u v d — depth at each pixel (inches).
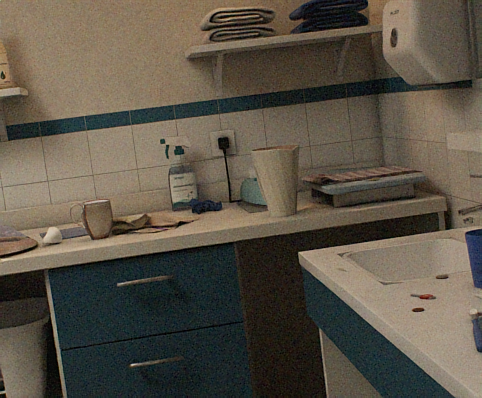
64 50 111.63
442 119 94.86
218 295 93.28
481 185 86.78
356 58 116.86
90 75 112.41
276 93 115.83
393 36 87.03
